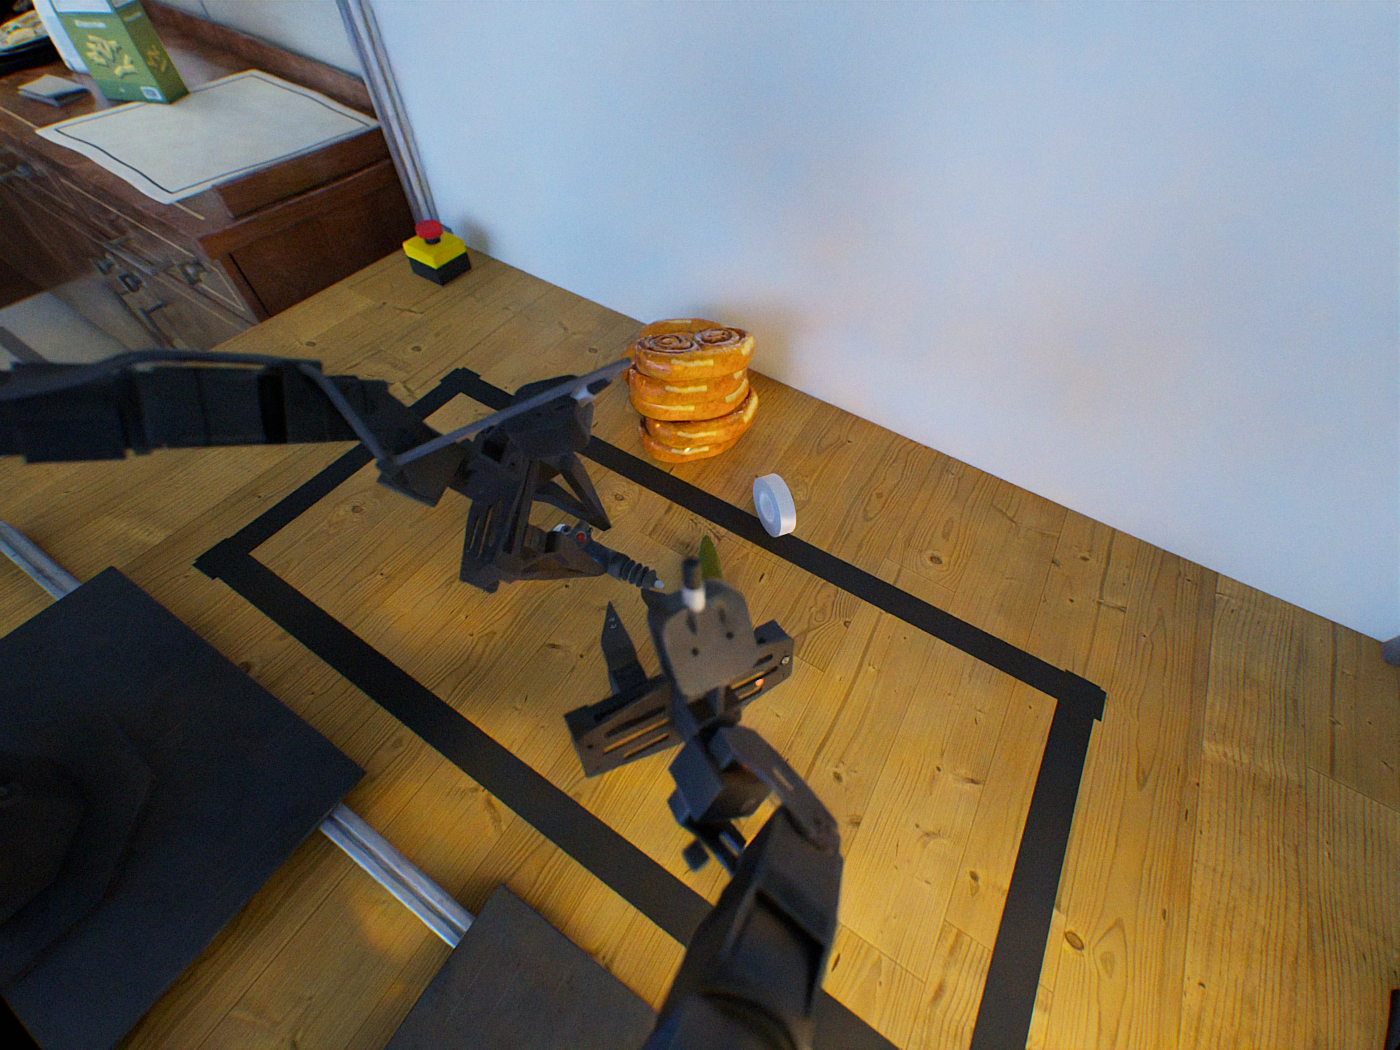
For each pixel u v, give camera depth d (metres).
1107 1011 0.464
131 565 0.648
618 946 0.470
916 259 0.655
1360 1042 0.458
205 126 1.066
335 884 0.485
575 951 0.446
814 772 0.556
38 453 0.279
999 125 0.536
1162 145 0.489
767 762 0.315
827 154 0.630
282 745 0.521
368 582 0.650
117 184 0.932
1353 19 0.397
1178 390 0.605
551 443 0.370
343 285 0.972
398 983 0.450
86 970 0.425
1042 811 0.546
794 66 0.590
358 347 0.882
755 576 0.681
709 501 0.742
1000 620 0.664
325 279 1.044
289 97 1.160
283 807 0.493
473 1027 0.418
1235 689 0.629
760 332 0.840
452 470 0.404
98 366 0.273
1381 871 0.533
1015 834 0.534
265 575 0.648
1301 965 0.489
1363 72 0.411
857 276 0.705
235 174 0.970
